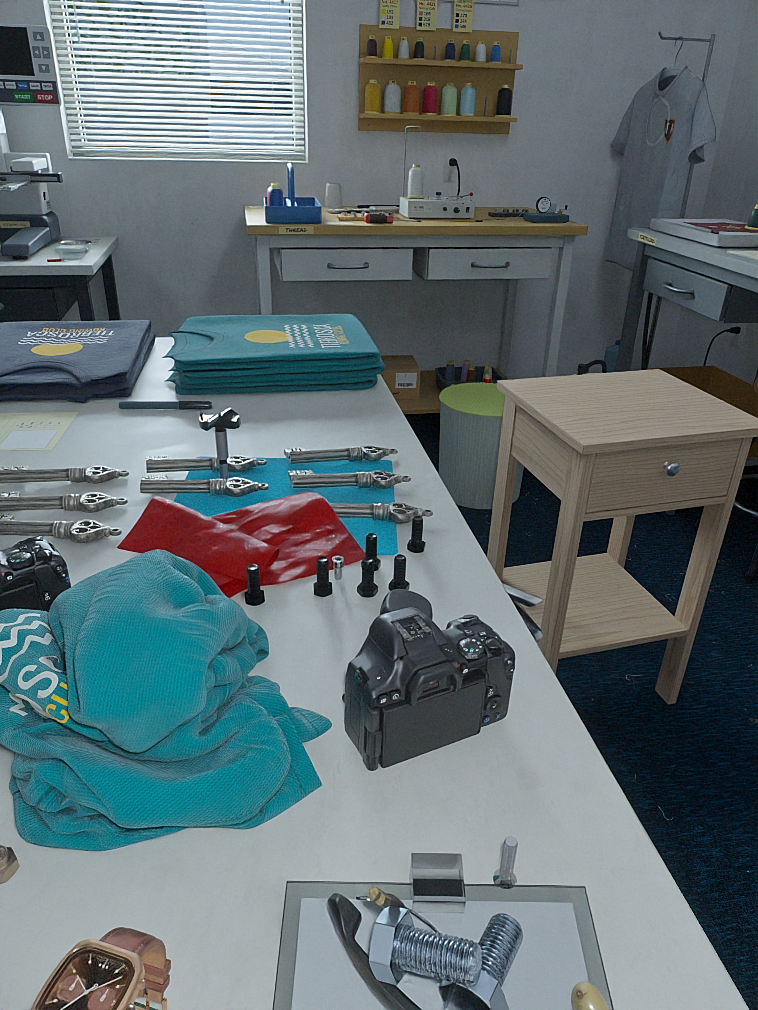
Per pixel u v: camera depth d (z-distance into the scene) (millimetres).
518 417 1565
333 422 1081
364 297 3165
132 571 498
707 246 2219
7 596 591
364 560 677
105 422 1058
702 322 3310
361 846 454
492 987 345
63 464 930
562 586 1458
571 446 1324
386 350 3295
